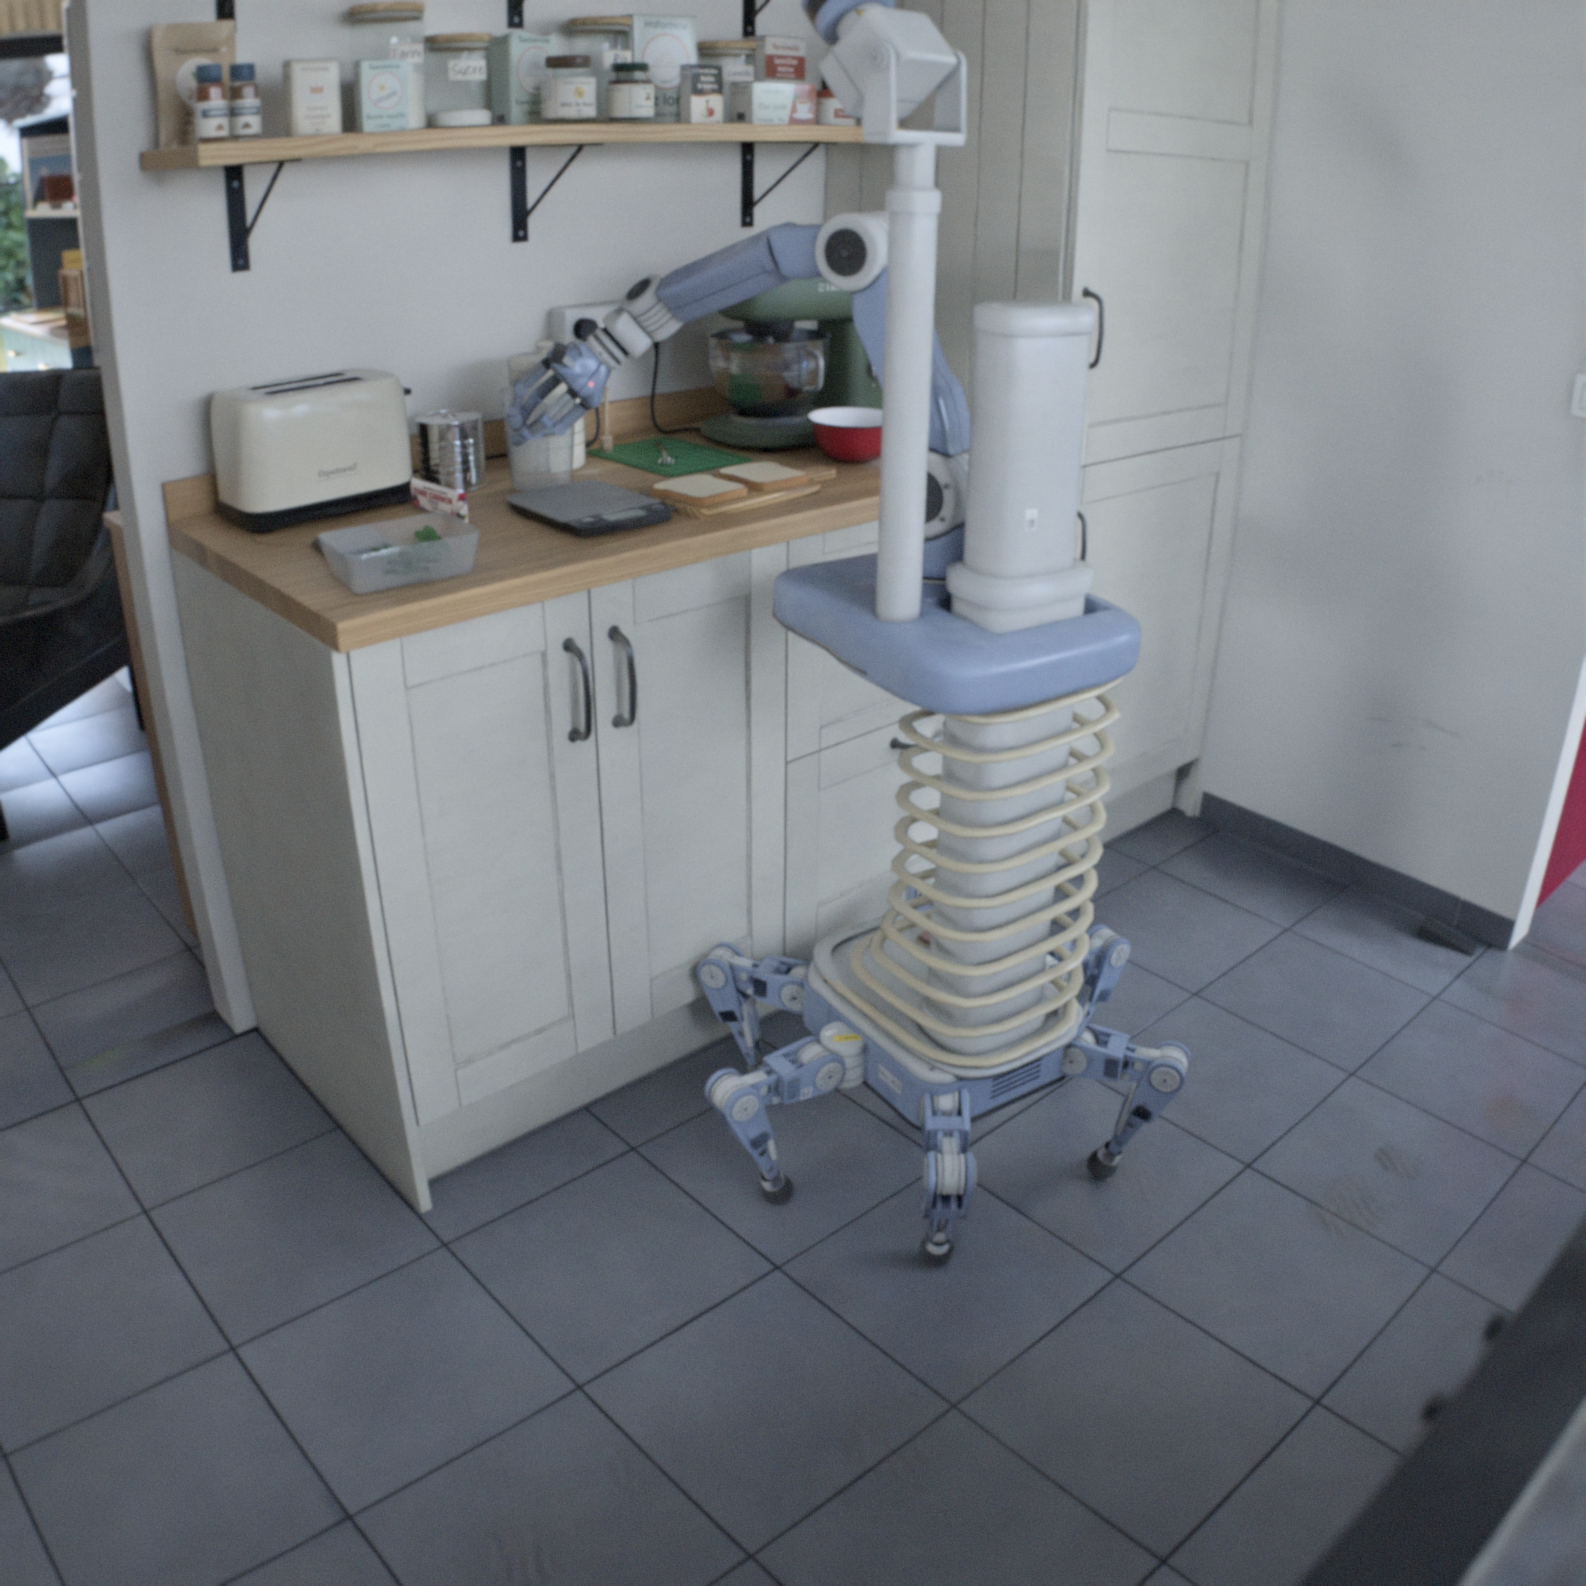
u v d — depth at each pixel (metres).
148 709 2.380
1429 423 2.454
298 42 1.806
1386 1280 1.855
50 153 4.867
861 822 2.343
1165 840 3.040
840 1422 1.652
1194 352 2.545
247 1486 1.507
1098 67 2.092
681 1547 1.479
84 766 3.269
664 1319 1.800
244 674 1.837
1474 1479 0.562
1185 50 2.232
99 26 1.608
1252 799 3.019
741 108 2.141
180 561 1.930
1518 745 2.509
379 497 1.965
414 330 2.113
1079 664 1.595
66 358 4.377
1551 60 2.046
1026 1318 1.812
